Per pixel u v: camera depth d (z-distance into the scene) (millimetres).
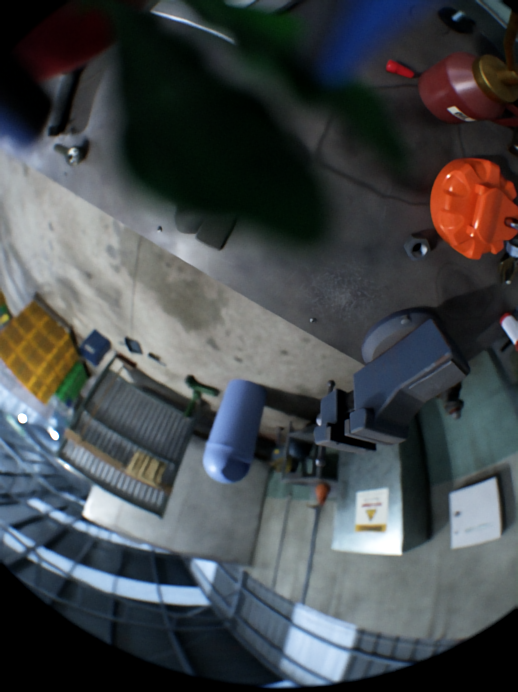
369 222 240
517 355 684
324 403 399
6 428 3251
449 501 843
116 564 1459
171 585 1564
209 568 2248
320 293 317
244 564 1657
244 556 1777
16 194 952
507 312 264
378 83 129
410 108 140
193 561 2709
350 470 1471
